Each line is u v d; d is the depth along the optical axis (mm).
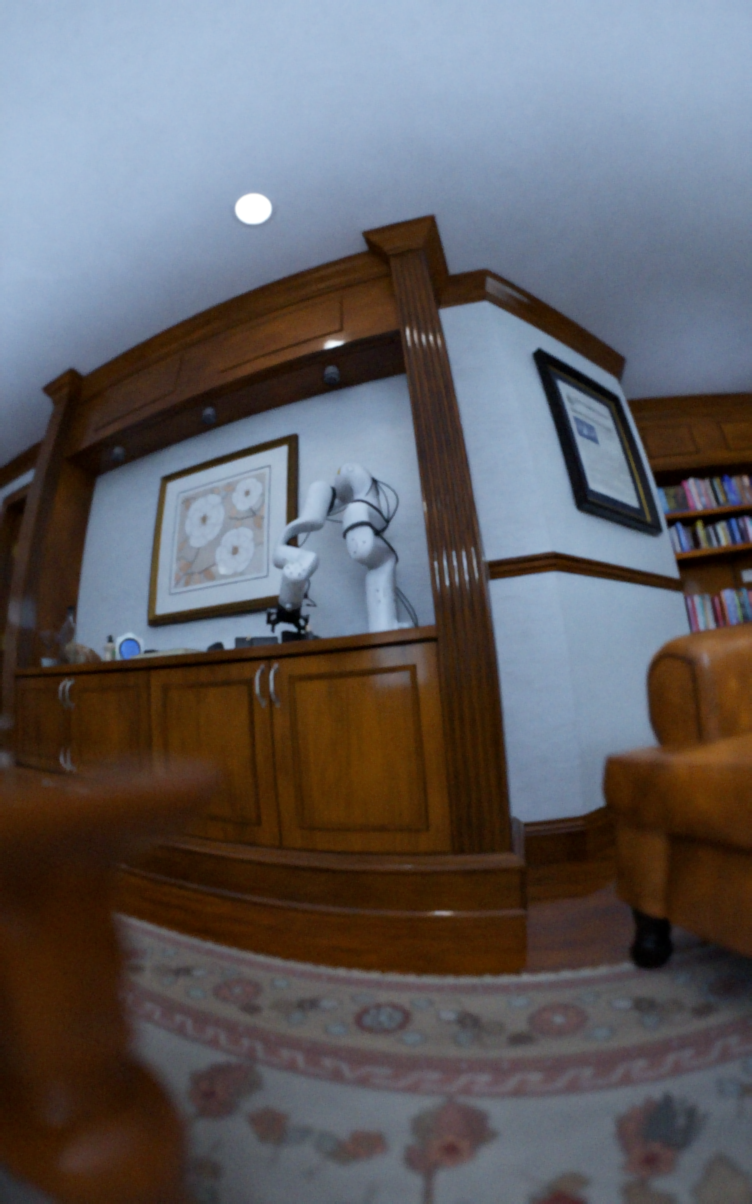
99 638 1953
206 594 1781
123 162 952
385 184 1280
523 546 1498
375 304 1610
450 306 1826
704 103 683
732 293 1622
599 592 1558
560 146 1058
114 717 1381
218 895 1087
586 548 1586
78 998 125
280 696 1224
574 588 1482
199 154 1022
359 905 998
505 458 1588
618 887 619
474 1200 151
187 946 757
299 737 1182
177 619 1779
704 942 553
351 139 1069
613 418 2046
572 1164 175
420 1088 354
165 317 1796
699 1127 160
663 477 2693
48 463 1896
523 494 1539
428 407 1297
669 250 1466
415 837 1039
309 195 1300
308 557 1353
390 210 1406
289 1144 242
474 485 1596
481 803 1014
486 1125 268
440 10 552
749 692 618
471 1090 339
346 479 1475
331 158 1144
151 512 2027
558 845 1226
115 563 2028
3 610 2489
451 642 1122
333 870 1030
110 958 159
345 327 1617
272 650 1236
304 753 1168
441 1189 172
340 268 1654
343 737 1150
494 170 1206
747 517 2412
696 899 433
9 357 1695
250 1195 151
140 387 1928
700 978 447
